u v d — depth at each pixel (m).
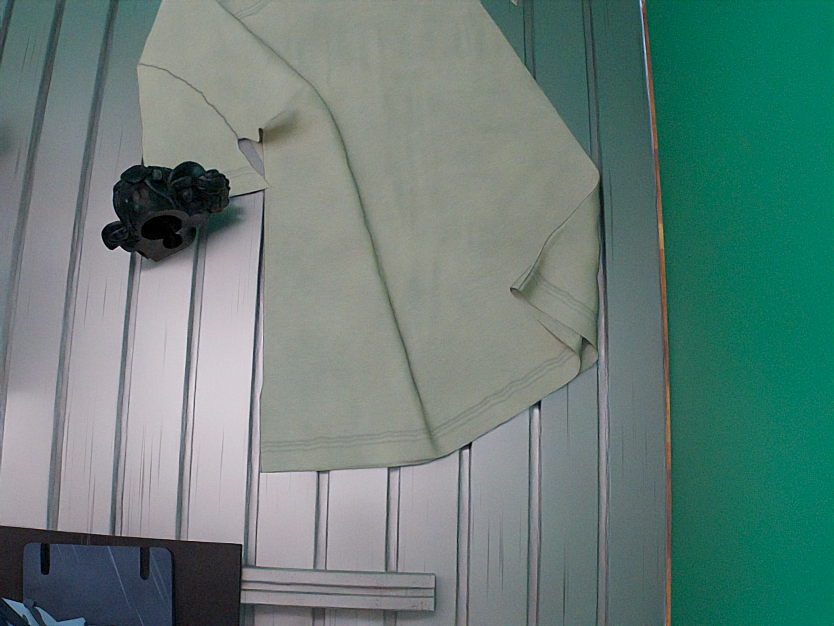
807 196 0.506
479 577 0.760
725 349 0.650
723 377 0.652
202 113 0.852
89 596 0.709
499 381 0.796
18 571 0.722
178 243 0.814
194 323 0.821
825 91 0.476
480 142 0.847
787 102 0.533
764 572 0.549
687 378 0.743
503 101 0.857
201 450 0.783
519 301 0.812
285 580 0.729
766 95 0.568
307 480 0.778
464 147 0.846
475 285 0.815
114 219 0.832
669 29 0.799
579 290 0.802
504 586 0.758
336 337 0.804
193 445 0.784
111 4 0.891
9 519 0.767
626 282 0.819
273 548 0.765
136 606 0.707
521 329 0.806
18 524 0.766
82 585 0.711
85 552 0.717
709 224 0.693
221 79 0.850
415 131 0.849
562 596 0.756
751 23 0.590
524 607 0.754
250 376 0.798
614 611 0.752
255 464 0.793
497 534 0.768
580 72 0.867
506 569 0.761
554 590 0.757
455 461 0.782
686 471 0.734
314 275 0.817
